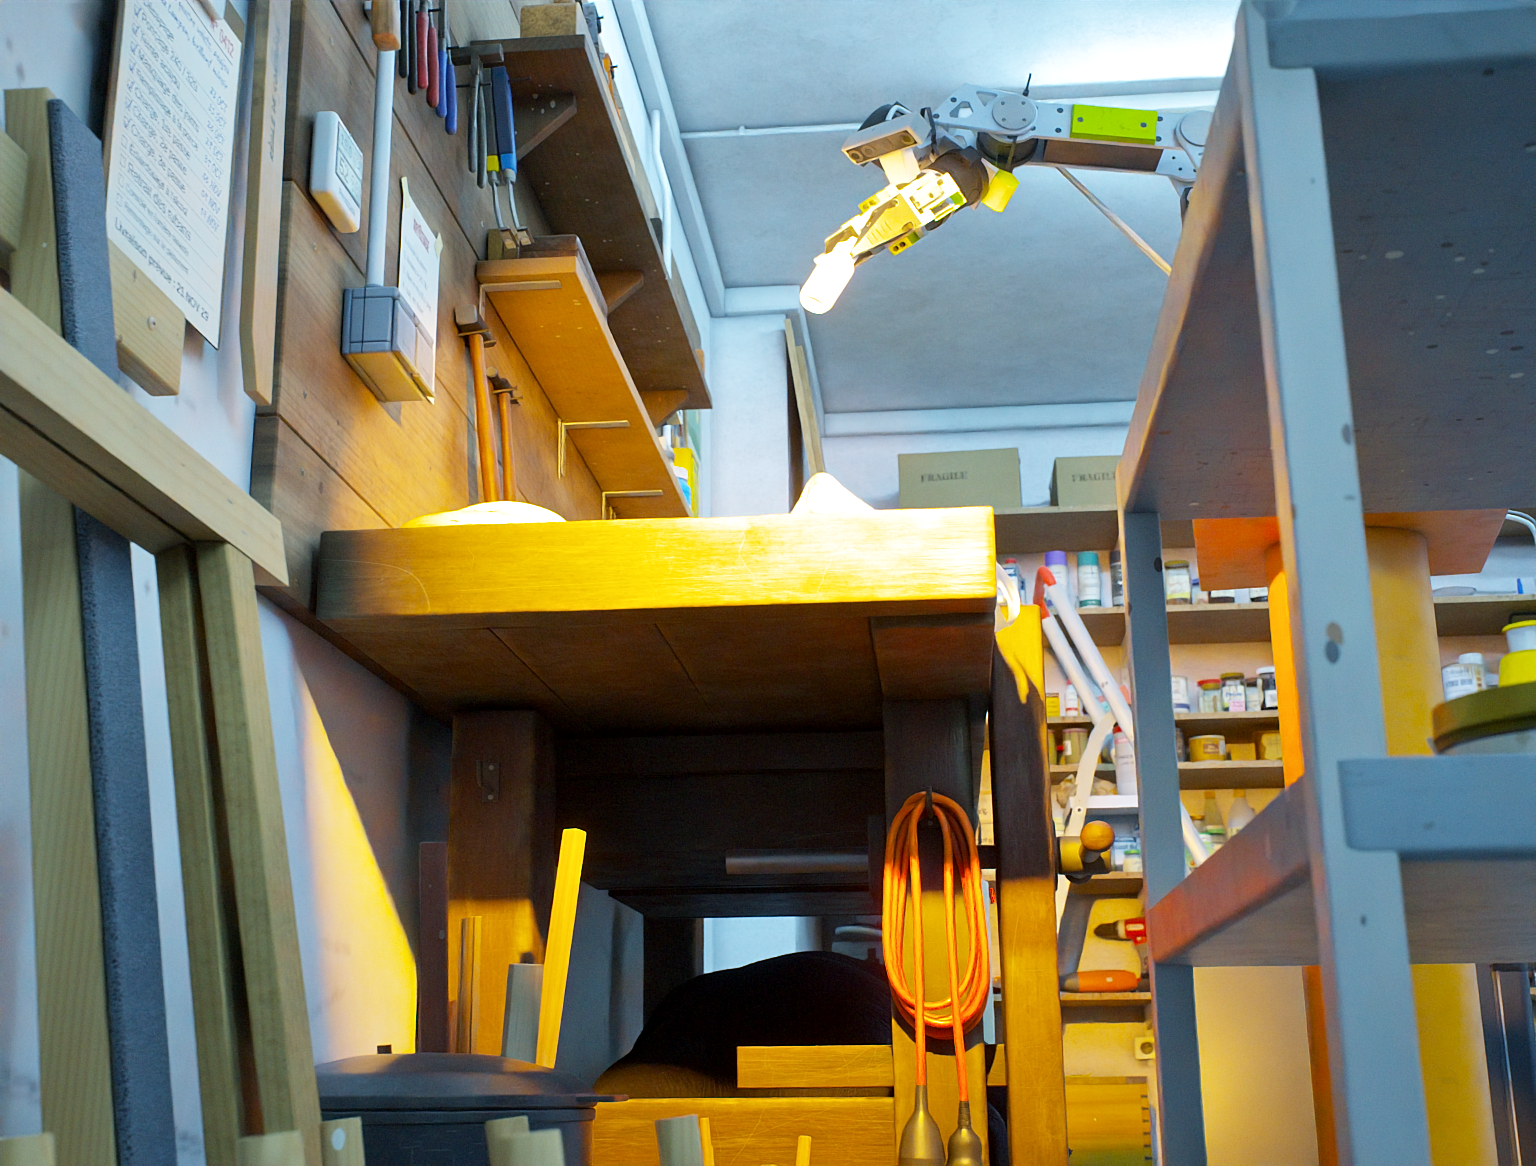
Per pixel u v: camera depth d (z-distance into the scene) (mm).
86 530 1083
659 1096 2202
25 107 1167
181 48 1461
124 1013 1004
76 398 974
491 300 2445
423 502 2092
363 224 1908
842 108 4226
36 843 1033
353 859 1867
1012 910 1921
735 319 5180
